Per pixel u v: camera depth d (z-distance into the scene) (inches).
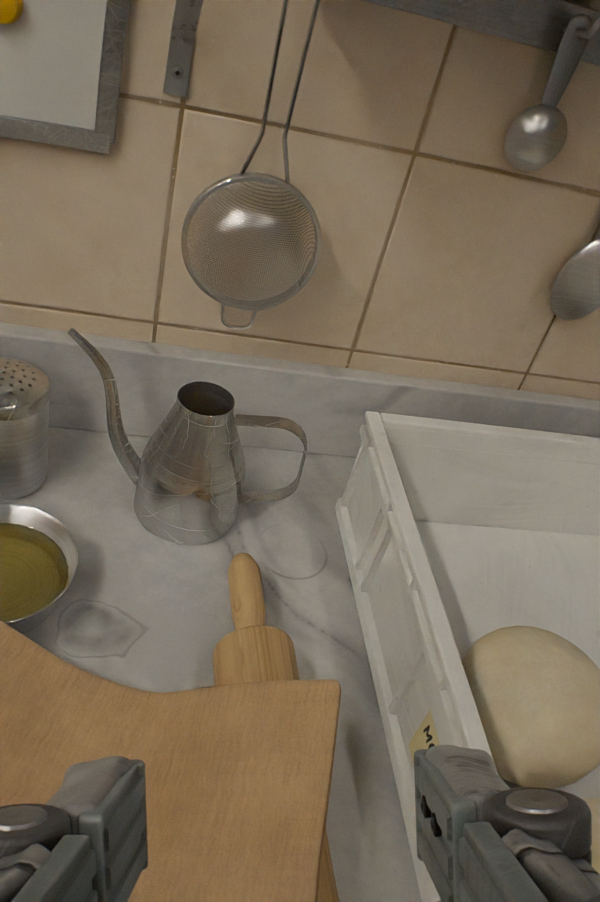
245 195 25.11
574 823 3.81
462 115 24.26
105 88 21.98
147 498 24.80
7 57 21.14
